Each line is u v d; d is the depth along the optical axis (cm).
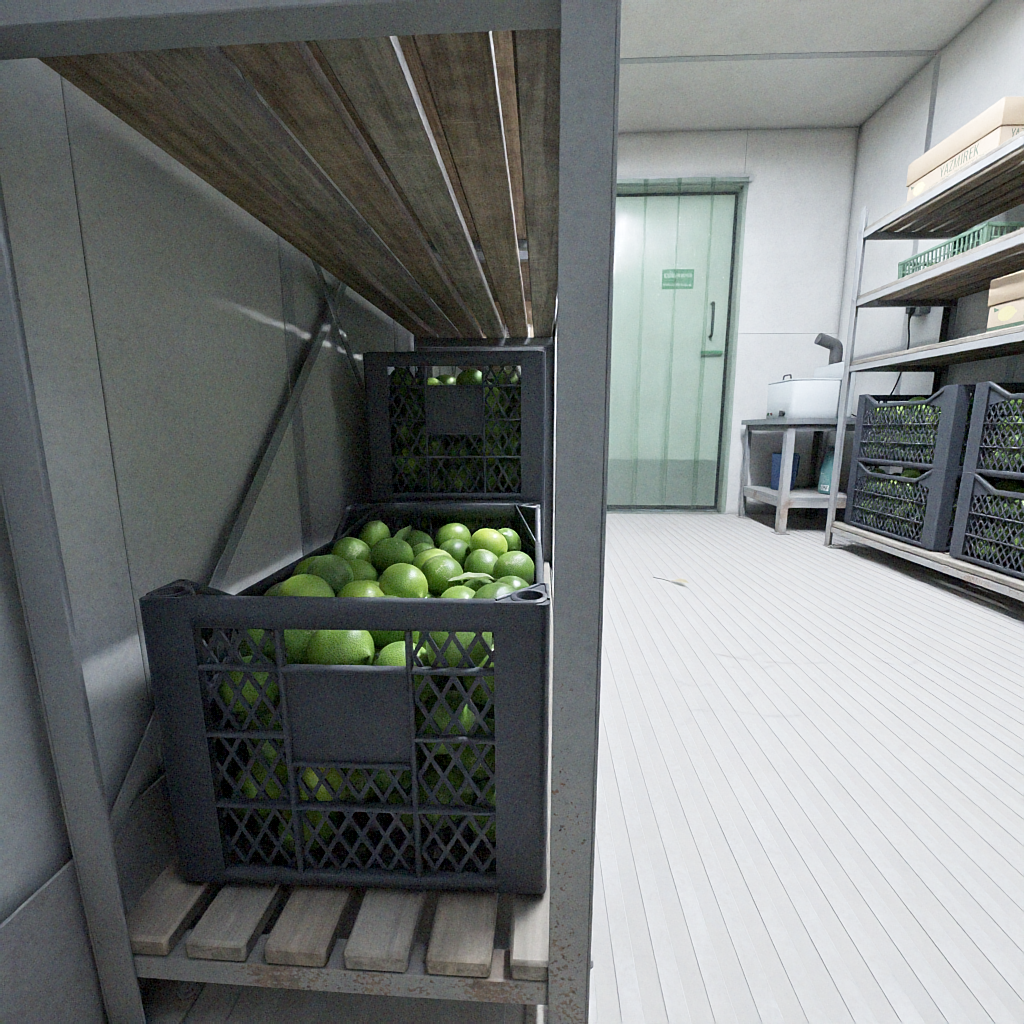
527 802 43.0
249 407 67.4
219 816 44.7
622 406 314.9
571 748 35.4
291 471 79.1
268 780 44.3
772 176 279.0
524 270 169.1
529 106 40.9
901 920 54.4
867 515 213.1
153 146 49.9
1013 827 66.7
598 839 65.6
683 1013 45.7
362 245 72.3
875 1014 45.5
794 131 274.3
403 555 71.4
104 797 42.4
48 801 39.6
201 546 58.0
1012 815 69.0
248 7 28.3
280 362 75.4
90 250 43.1
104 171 44.3
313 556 66.3
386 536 85.3
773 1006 46.2
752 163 278.3
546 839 44.0
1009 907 55.6
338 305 93.1
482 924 42.7
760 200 281.6
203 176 52.0
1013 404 141.8
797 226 282.9
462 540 79.1
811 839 65.5
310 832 46.5
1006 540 143.6
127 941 41.0
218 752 45.9
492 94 39.4
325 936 41.6
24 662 37.8
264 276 70.7
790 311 291.4
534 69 36.6
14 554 35.0
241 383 65.5
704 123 270.1
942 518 168.0
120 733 46.6
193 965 41.5
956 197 171.1
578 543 32.6
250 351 67.5
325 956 40.8
